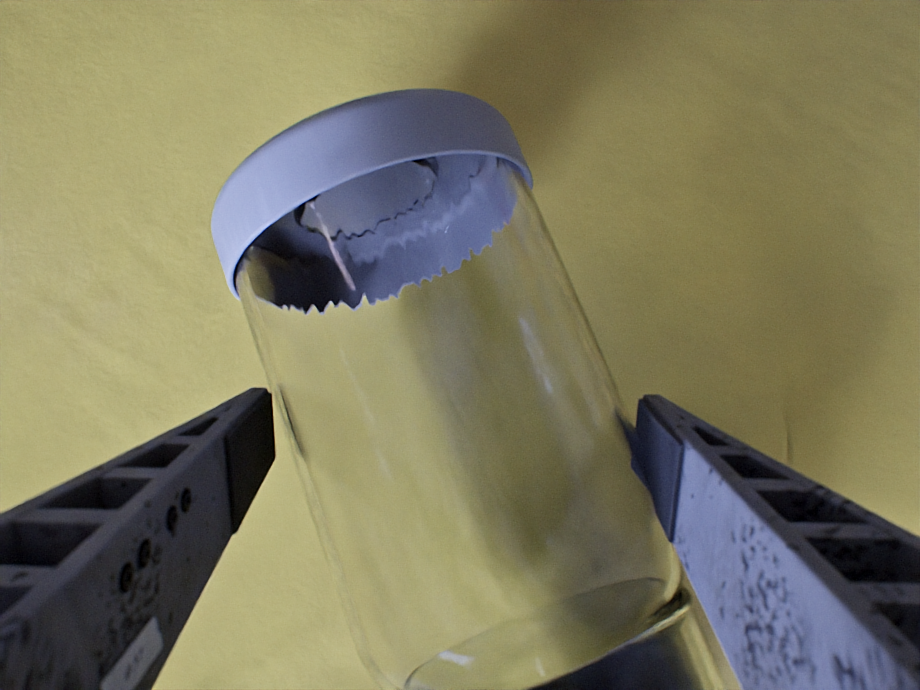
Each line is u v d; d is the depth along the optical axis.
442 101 0.146
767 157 0.218
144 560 0.092
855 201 0.214
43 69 0.237
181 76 0.234
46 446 0.211
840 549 0.090
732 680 0.188
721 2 0.230
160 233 0.223
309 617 0.197
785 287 0.209
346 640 0.196
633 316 0.210
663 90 0.224
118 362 0.215
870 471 0.197
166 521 0.100
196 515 0.112
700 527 0.116
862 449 0.199
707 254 0.213
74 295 0.220
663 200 0.217
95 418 0.212
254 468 0.141
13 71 0.238
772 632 0.089
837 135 0.218
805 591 0.081
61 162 0.230
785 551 0.087
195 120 0.230
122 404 0.212
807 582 0.081
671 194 0.217
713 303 0.209
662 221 0.215
